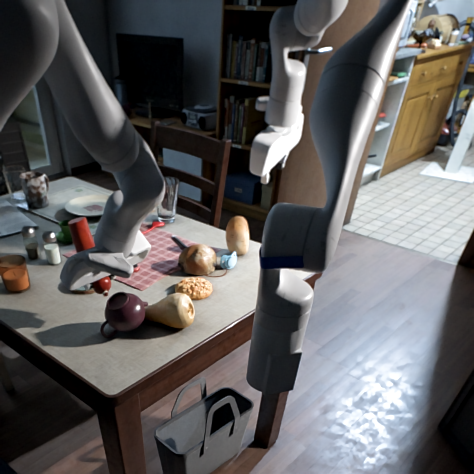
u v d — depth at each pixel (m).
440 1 3.948
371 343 2.190
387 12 0.605
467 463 1.636
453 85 4.013
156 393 0.973
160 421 1.824
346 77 0.598
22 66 0.425
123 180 0.686
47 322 1.023
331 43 2.101
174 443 1.565
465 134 3.753
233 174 3.303
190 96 3.435
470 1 4.323
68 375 0.912
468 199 3.545
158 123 1.717
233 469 1.644
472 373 1.565
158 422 1.820
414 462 1.659
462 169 4.036
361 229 3.154
